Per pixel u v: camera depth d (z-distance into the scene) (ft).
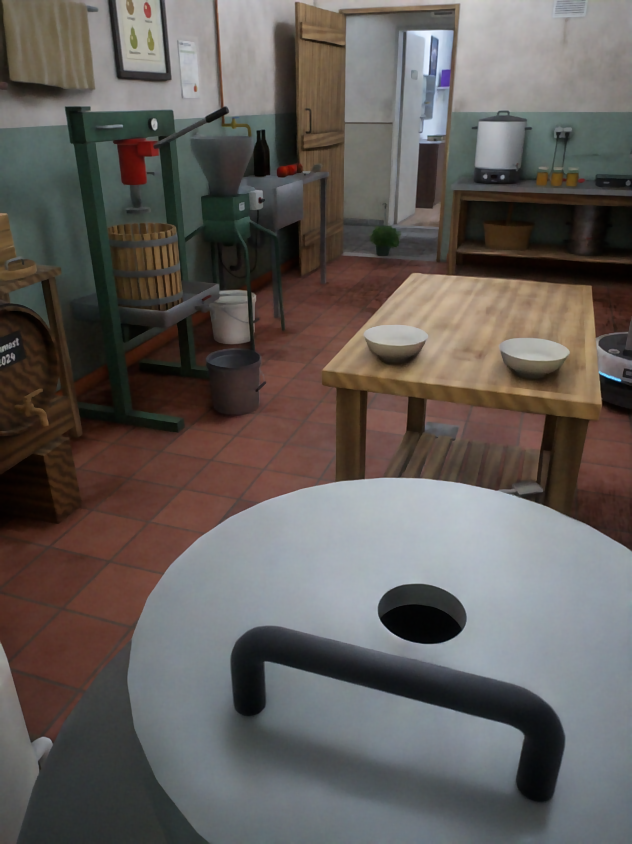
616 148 17.484
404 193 26.441
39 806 0.993
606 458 9.146
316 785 0.703
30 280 8.333
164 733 0.766
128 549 7.342
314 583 0.996
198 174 13.851
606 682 0.825
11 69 8.534
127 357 12.320
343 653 0.704
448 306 6.467
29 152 9.407
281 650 0.719
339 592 0.977
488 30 17.314
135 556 7.229
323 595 0.972
